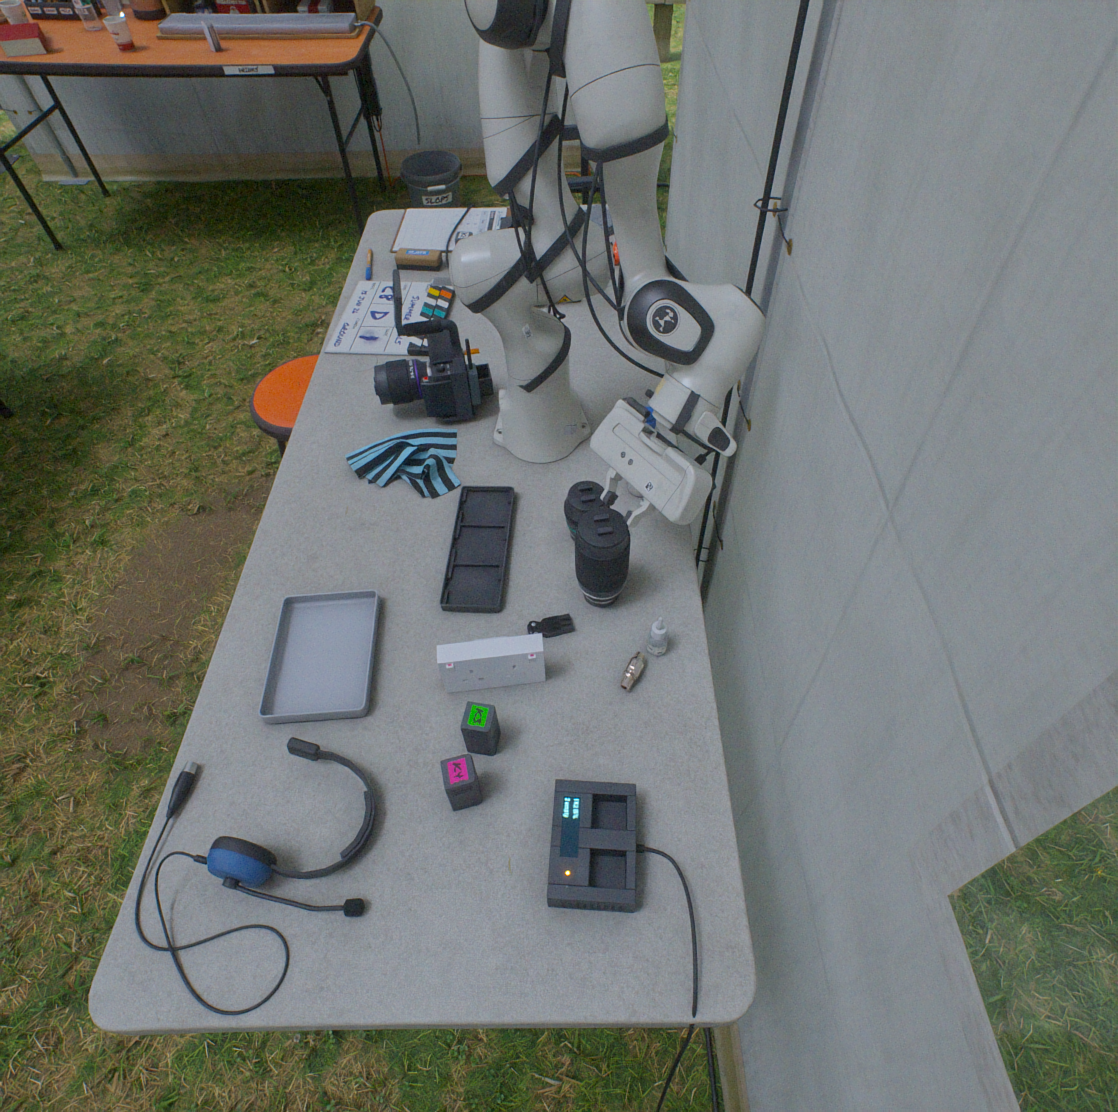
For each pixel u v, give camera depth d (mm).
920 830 578
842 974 757
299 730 965
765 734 1054
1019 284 440
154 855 865
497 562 1131
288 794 909
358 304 1616
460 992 766
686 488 889
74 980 1440
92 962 1458
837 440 743
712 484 973
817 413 807
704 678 999
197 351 2797
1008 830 462
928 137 544
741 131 1144
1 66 2696
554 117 935
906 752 601
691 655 1023
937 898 552
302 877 824
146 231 3427
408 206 3529
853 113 690
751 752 1142
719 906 813
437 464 1255
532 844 862
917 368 575
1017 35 449
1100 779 382
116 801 1663
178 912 824
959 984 525
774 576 992
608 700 982
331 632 1058
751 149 1089
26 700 1841
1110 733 374
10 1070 1356
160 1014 763
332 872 840
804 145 838
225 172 3757
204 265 3215
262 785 917
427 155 3325
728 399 1140
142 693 1844
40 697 1845
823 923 810
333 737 957
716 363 873
